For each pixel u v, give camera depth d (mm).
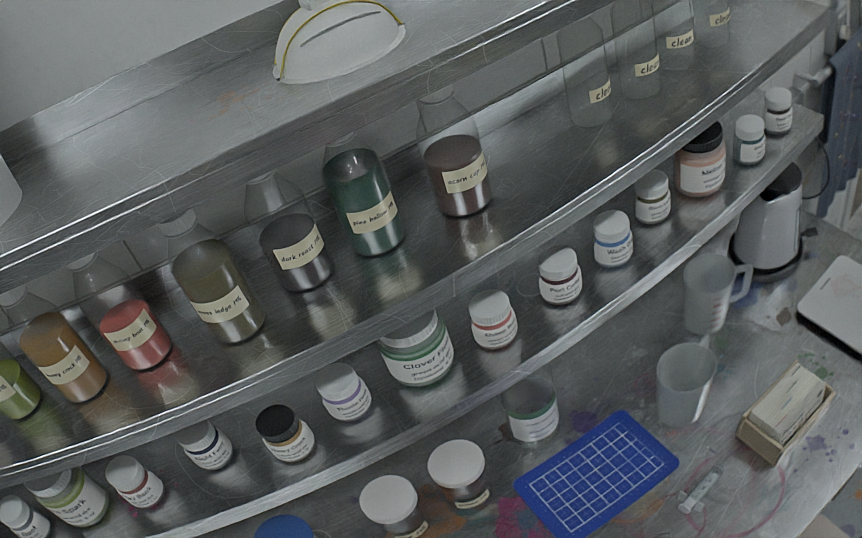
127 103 643
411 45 575
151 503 635
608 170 698
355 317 613
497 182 747
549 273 784
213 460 680
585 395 982
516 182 736
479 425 1000
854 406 688
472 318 769
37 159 597
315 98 534
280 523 813
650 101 791
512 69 838
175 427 554
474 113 829
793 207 970
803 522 558
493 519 809
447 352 749
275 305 660
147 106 635
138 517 625
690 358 960
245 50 681
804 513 572
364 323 604
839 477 590
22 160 608
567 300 795
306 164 756
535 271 879
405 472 947
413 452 984
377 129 781
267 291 685
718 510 662
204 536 883
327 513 898
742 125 898
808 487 609
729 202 851
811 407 698
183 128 558
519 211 687
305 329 615
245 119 537
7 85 591
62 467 515
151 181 483
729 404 834
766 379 840
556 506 791
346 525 866
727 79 771
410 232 713
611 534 707
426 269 649
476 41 558
